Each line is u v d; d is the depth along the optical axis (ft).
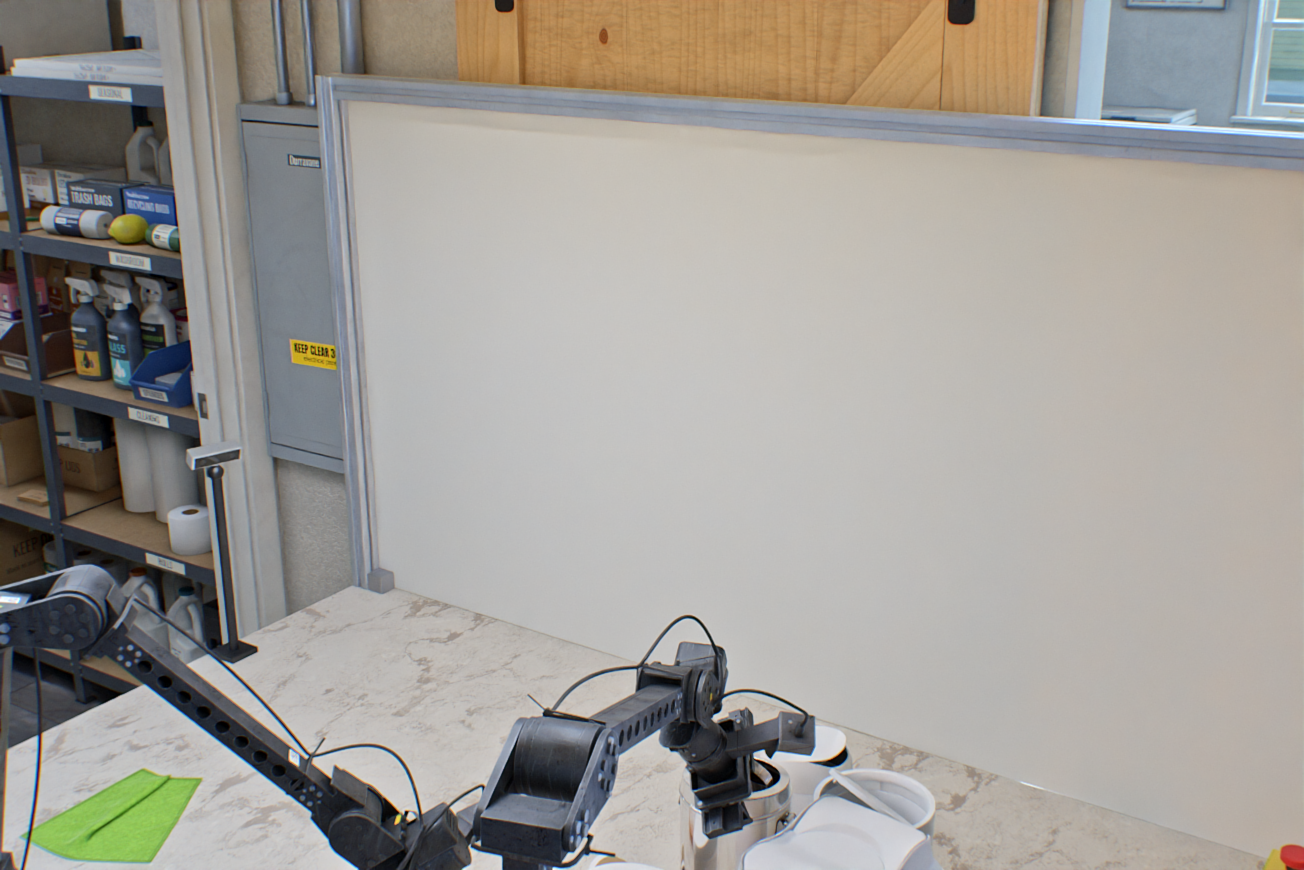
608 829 7.141
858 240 7.222
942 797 7.384
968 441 7.173
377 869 5.714
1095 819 7.192
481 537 9.224
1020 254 6.779
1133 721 7.072
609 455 8.467
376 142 8.846
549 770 4.087
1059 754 7.343
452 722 8.121
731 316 7.752
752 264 7.597
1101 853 6.927
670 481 8.268
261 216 9.949
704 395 7.983
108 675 13.824
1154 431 6.644
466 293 8.758
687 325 7.925
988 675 7.452
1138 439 6.695
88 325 13.024
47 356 13.382
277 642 9.056
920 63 7.333
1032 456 7.006
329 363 9.966
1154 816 7.141
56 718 13.914
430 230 8.788
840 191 7.207
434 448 9.251
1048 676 7.264
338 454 10.169
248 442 10.702
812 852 5.443
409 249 8.924
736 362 7.810
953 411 7.176
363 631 9.191
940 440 7.257
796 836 5.528
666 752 7.808
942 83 7.297
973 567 7.339
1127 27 30.192
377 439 9.522
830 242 7.311
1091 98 7.304
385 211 8.953
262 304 10.185
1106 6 7.257
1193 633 6.789
